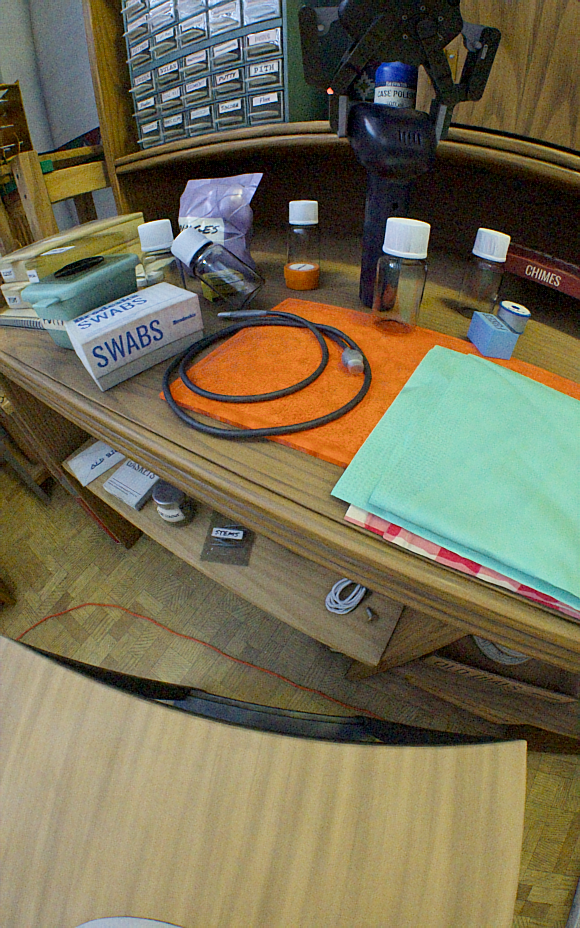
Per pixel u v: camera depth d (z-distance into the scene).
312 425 0.172
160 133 0.382
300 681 0.630
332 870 0.093
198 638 0.695
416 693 0.541
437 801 0.116
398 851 0.098
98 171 0.408
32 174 0.315
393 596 0.147
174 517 0.455
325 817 0.116
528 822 0.349
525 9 0.085
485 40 0.095
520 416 0.170
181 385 0.205
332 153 0.420
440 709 0.513
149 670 0.635
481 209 0.409
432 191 0.429
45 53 0.418
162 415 0.193
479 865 0.084
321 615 0.391
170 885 0.083
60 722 0.142
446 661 0.323
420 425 0.167
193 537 0.468
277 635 0.703
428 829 0.105
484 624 0.123
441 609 0.131
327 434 0.173
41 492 0.904
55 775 0.118
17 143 0.302
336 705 0.592
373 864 0.094
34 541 0.848
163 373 0.224
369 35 0.107
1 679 0.153
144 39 0.226
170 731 0.148
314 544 0.152
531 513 0.127
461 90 0.137
